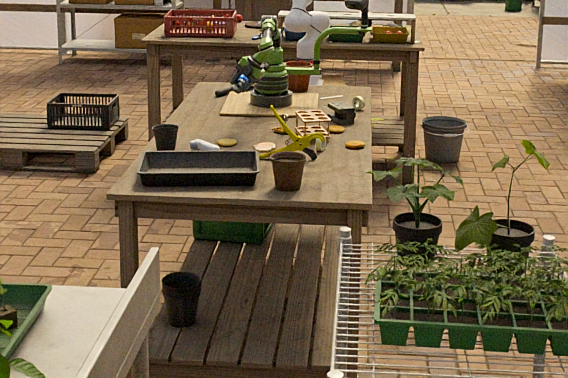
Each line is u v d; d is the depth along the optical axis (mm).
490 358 3533
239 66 3495
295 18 5036
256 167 2993
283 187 2900
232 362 2985
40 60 8951
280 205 2828
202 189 2911
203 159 3137
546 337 1553
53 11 9162
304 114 3496
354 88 4322
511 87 8098
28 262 4332
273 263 3736
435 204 5179
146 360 2078
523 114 7181
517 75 8593
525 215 5029
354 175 3069
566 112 7258
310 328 3205
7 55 9164
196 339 3118
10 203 5093
